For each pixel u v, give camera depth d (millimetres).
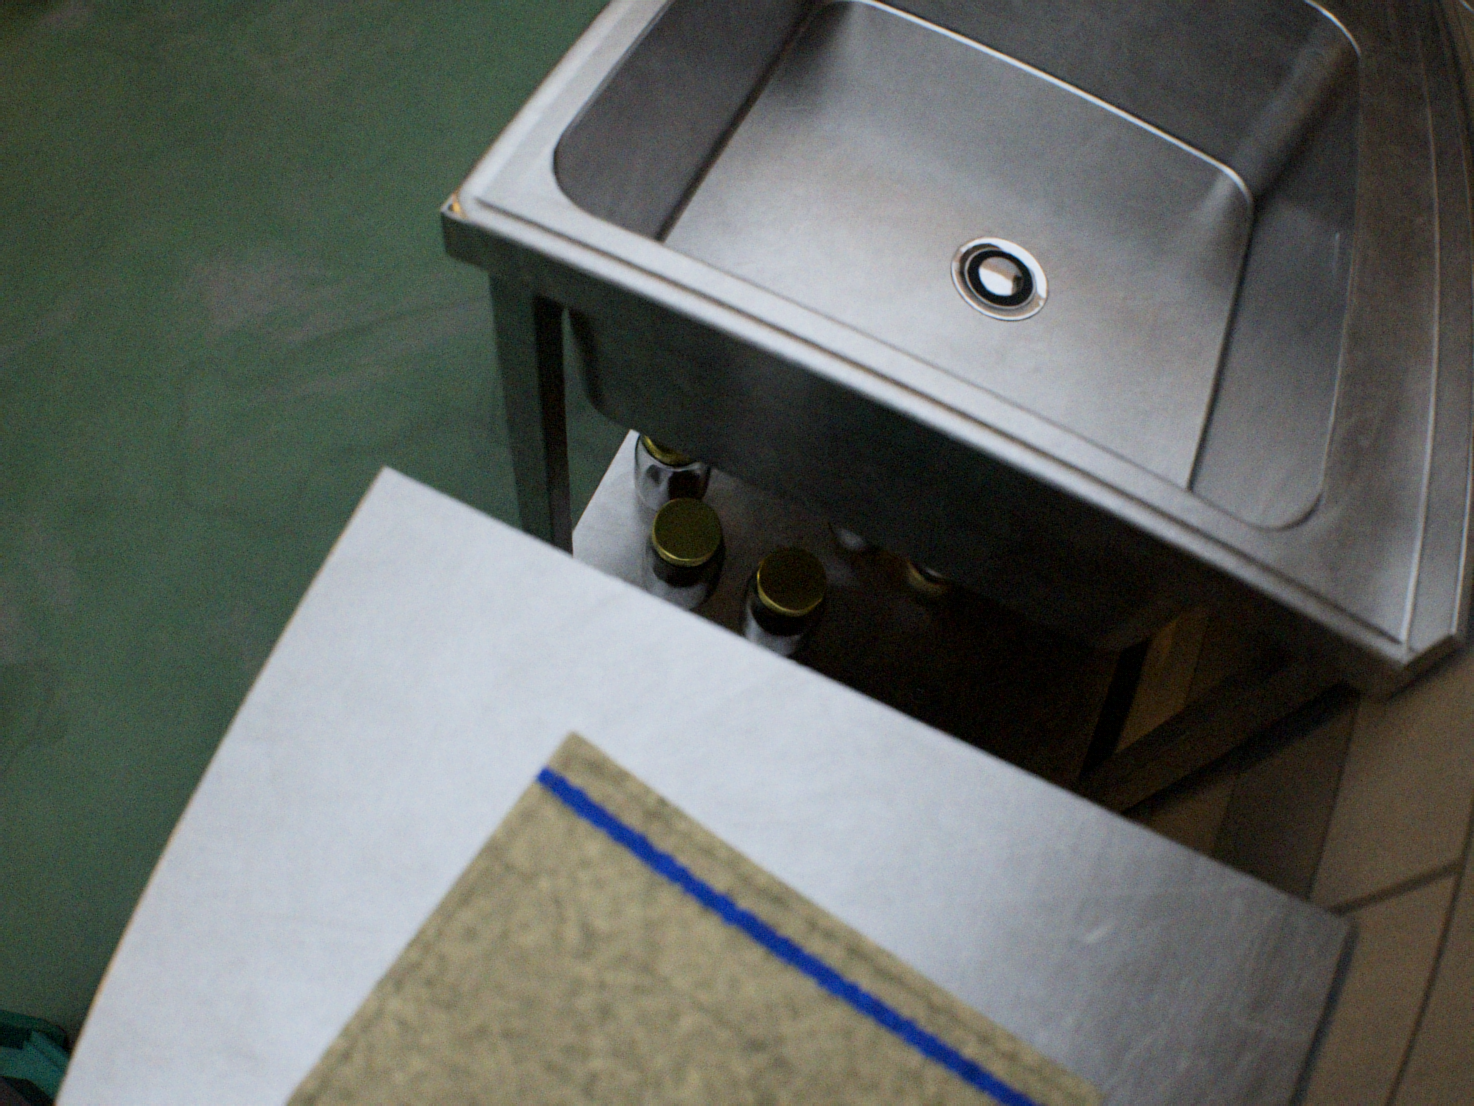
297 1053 564
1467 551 658
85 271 1751
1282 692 817
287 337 1732
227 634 1557
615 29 823
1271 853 838
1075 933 626
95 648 1528
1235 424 984
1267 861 839
